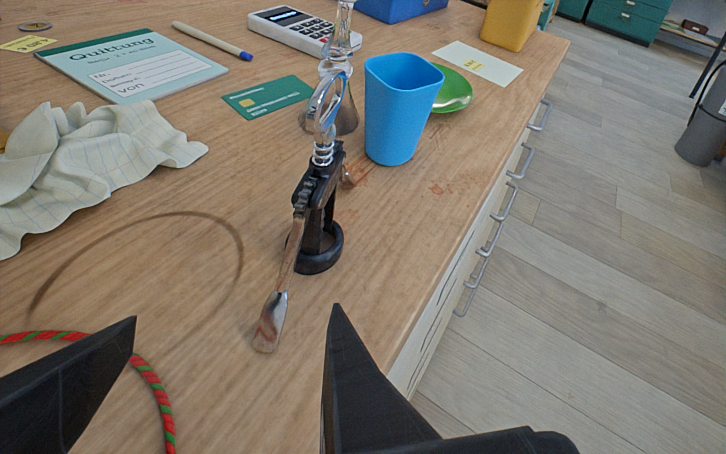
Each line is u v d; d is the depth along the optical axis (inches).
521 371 36.45
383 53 21.96
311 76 17.78
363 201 11.89
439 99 18.50
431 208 12.33
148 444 6.01
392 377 13.21
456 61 23.42
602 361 39.14
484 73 22.84
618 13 161.50
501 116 18.81
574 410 34.40
